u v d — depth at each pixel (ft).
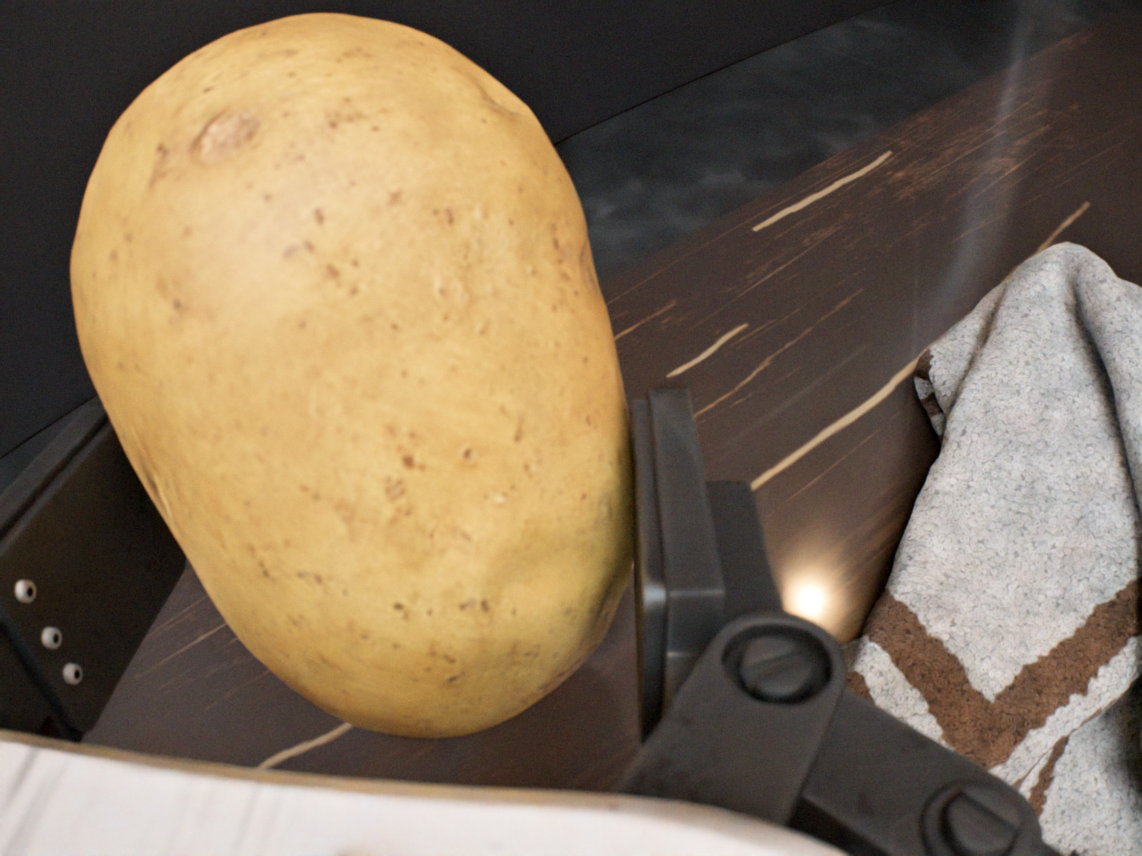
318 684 0.299
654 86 1.254
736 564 0.267
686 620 0.226
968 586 0.636
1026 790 0.584
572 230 0.307
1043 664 0.584
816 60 1.309
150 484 0.292
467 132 0.270
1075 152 1.116
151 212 0.240
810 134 1.181
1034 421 0.671
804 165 1.137
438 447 0.266
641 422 0.310
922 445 0.844
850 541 0.791
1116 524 0.608
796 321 0.963
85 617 0.304
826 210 1.074
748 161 1.153
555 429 0.289
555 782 0.689
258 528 0.267
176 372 0.249
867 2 1.393
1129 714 0.627
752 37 1.296
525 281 0.280
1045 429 0.664
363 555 0.266
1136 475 0.592
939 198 1.070
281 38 0.264
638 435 0.301
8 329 0.876
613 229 1.093
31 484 0.287
